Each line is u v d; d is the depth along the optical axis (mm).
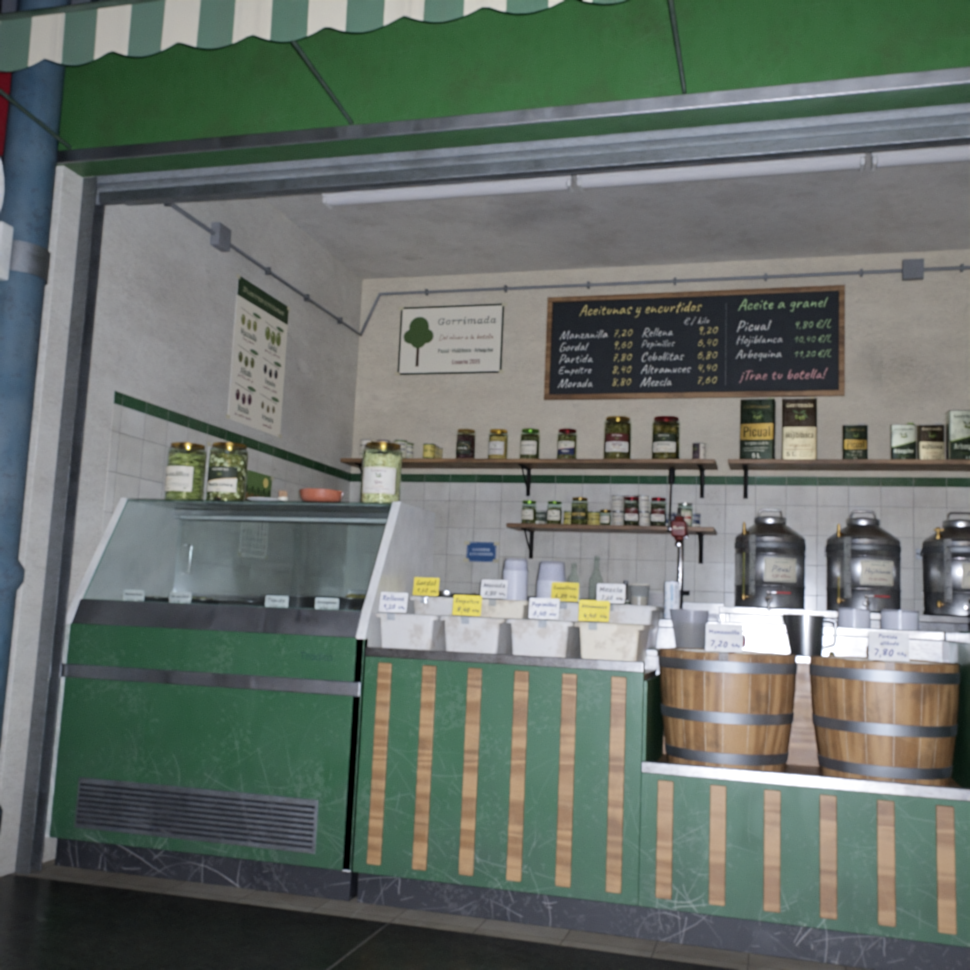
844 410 5249
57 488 3510
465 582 5662
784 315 5378
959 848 2713
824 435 5259
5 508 3270
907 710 2846
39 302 3401
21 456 3322
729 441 5382
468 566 5670
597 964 2710
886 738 2854
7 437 3287
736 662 2974
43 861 3492
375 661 3210
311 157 3398
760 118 3006
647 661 3308
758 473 5322
